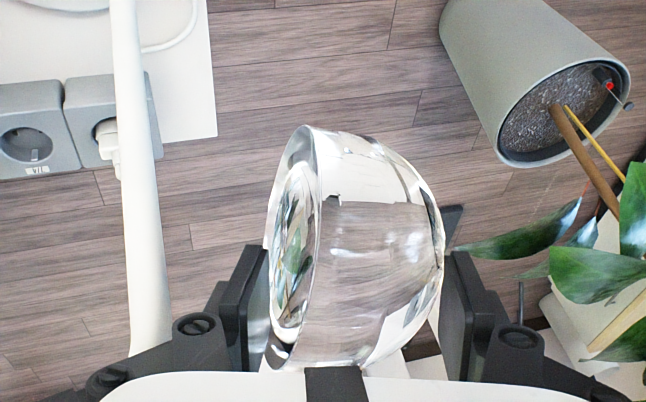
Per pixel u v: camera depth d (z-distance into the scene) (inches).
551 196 91.97
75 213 65.23
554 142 53.86
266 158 66.87
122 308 82.88
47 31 17.08
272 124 62.95
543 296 124.57
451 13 55.60
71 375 94.04
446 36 56.64
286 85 59.24
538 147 53.74
